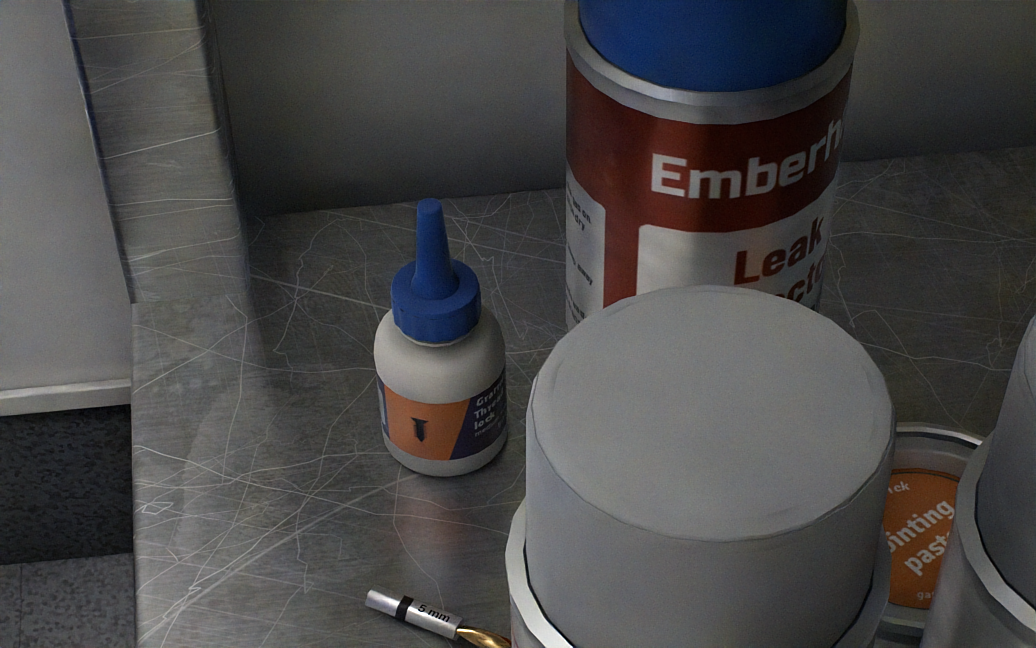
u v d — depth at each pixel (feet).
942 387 1.908
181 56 1.771
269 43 1.992
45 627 2.513
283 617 1.739
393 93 2.062
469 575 1.767
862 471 1.014
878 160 2.132
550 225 2.069
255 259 2.042
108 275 2.211
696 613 1.033
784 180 1.500
